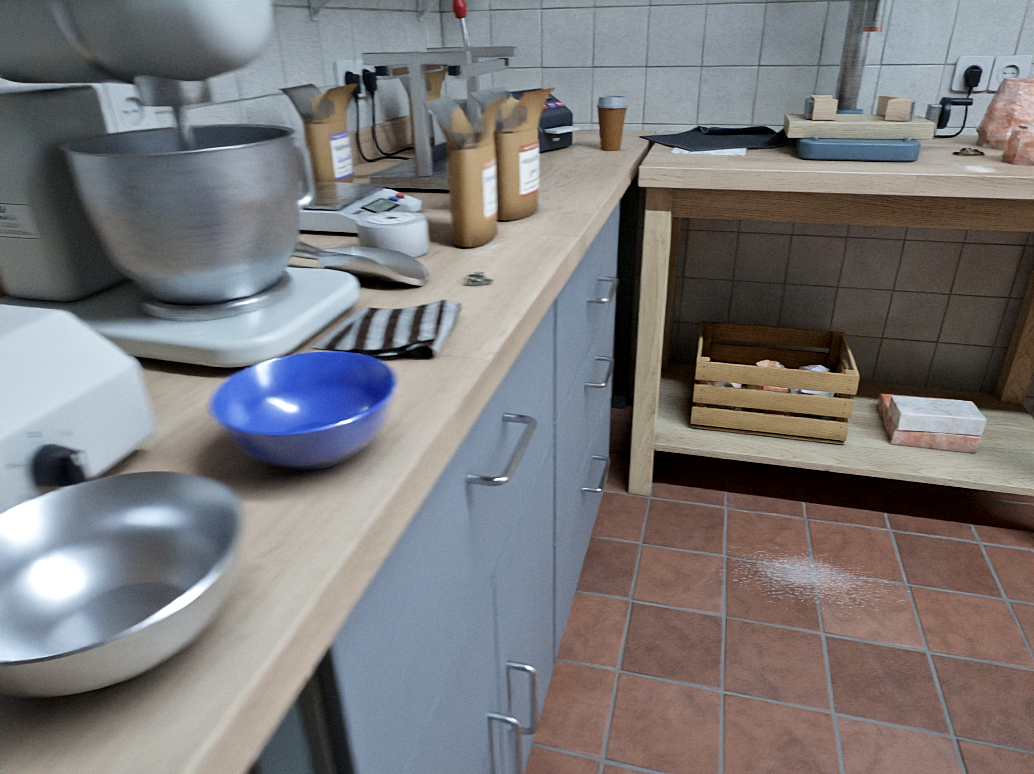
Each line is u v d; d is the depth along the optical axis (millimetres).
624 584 1677
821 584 1665
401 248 953
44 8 578
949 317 2101
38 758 307
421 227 965
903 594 1630
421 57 1247
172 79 621
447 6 2083
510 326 741
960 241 2004
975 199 1465
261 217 651
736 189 1531
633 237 2168
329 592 406
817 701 1378
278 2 1350
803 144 1586
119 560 400
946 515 1886
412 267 896
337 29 1560
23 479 422
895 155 1538
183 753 308
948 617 1565
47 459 422
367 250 924
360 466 509
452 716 738
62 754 309
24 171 666
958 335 2117
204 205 612
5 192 679
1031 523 1849
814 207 1552
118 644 297
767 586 1662
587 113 2113
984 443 1878
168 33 572
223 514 389
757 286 2208
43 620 367
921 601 1609
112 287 771
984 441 1887
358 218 984
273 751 440
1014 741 1294
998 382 2106
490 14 2064
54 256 704
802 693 1396
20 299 742
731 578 1688
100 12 567
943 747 1287
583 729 1333
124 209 606
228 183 616
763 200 1573
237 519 368
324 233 1098
